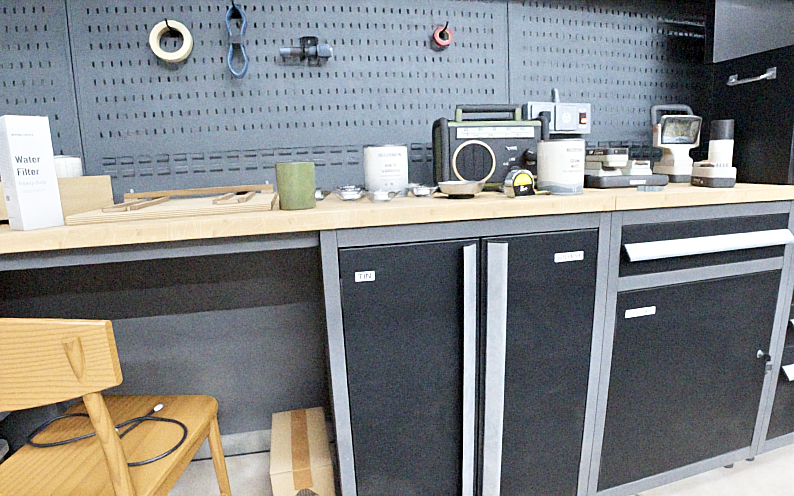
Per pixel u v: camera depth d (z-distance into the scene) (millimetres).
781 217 1079
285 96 1230
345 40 1238
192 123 1186
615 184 1116
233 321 1377
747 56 1175
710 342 1097
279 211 825
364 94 1280
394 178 1017
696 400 1126
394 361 892
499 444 958
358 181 1324
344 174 1310
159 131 1169
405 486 957
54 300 1238
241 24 1166
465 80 1340
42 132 720
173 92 1159
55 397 589
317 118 1262
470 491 983
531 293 936
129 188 1177
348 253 829
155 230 729
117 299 1281
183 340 1351
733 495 1166
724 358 1122
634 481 1132
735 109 1233
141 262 1279
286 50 1157
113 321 1290
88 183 966
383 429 916
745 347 1135
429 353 907
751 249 1073
